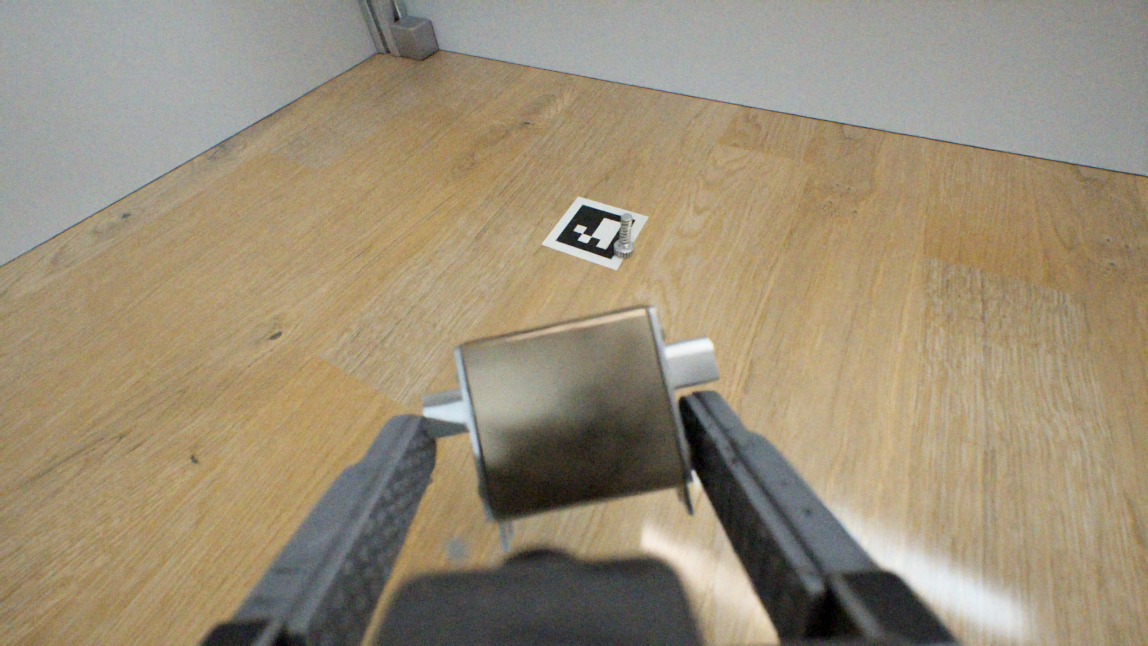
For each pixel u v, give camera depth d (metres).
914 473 0.197
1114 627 0.160
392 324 0.271
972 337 0.238
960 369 0.226
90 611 0.185
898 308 0.253
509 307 0.273
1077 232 0.279
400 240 0.320
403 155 0.392
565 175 0.356
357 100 0.466
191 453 0.226
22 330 0.289
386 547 0.080
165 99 0.378
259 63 0.431
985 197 0.305
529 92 0.451
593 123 0.404
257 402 0.243
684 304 0.265
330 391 0.244
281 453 0.223
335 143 0.413
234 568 0.191
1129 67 0.273
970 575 0.172
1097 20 0.265
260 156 0.407
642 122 0.399
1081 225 0.283
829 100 0.366
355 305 0.283
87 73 0.333
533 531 0.192
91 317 0.292
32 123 0.318
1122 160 0.306
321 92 0.484
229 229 0.342
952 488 0.192
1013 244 0.277
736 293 0.268
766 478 0.073
